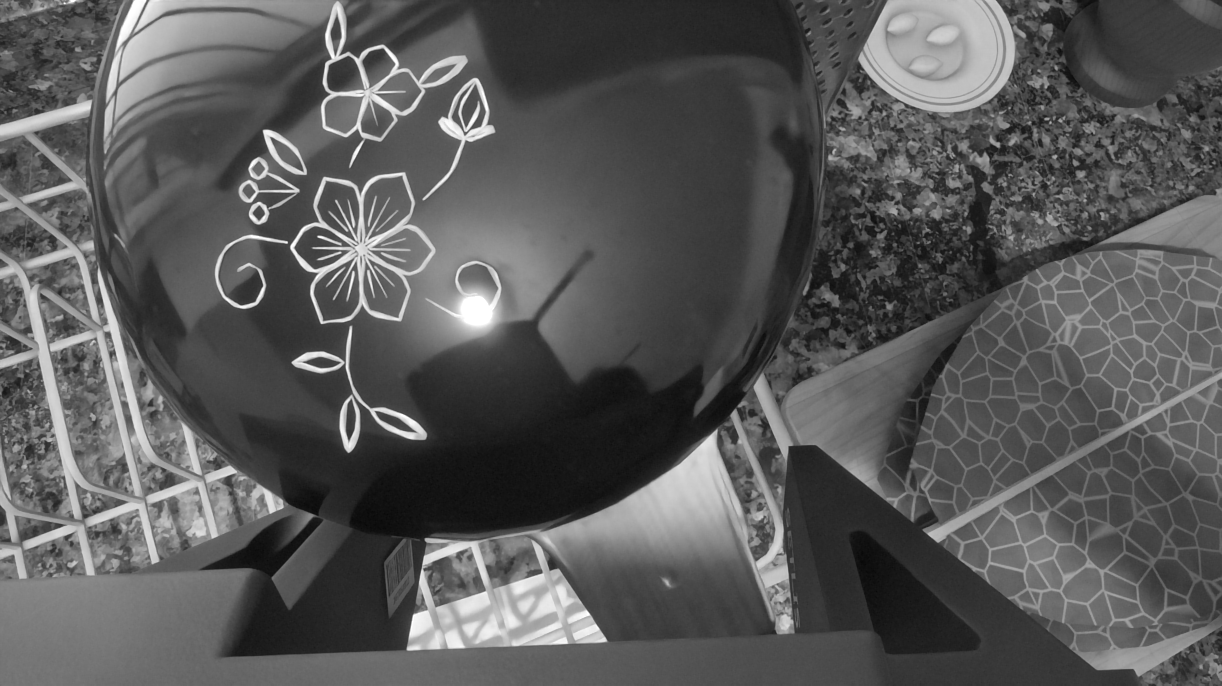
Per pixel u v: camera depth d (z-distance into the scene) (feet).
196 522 1.464
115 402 1.434
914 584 0.340
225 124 0.279
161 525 1.458
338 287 0.274
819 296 1.685
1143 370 1.561
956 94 1.787
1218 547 1.463
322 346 0.278
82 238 1.587
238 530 0.341
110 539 1.444
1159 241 1.737
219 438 0.301
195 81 0.283
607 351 0.277
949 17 1.869
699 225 0.277
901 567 0.344
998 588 1.412
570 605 1.479
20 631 0.247
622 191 0.272
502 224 0.269
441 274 0.270
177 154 0.284
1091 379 1.547
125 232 0.296
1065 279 1.588
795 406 1.569
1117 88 1.833
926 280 1.715
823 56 1.413
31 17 1.467
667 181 0.274
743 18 0.285
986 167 1.803
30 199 1.340
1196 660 1.548
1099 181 1.818
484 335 0.273
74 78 1.636
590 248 0.272
